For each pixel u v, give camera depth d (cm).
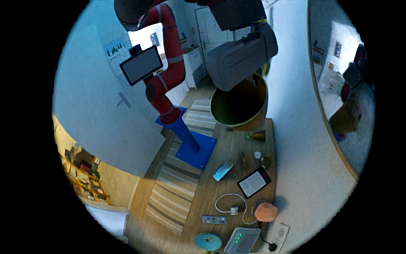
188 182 100.0
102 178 72.7
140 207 61.4
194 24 186.5
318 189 8.1
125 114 79.9
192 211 70.5
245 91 28.2
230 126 17.7
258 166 43.2
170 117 70.9
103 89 49.9
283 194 23.8
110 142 59.5
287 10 23.0
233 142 56.5
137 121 97.1
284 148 38.9
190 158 124.0
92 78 35.0
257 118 16.5
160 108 61.5
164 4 22.8
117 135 69.5
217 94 26.8
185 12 161.8
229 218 25.3
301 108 29.2
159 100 55.7
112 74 56.5
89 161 75.9
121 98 72.7
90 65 28.8
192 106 203.5
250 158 47.5
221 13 10.1
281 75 50.8
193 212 69.4
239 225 21.2
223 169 39.9
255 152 48.4
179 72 53.0
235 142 56.3
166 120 70.5
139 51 37.9
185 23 177.3
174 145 142.5
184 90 255.4
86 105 32.1
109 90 57.0
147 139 114.2
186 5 146.1
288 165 30.3
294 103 35.4
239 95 29.7
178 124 79.7
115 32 47.6
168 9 25.2
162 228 43.4
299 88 30.9
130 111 86.2
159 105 58.9
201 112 187.5
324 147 12.9
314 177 12.3
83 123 28.2
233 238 14.2
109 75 53.4
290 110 39.0
